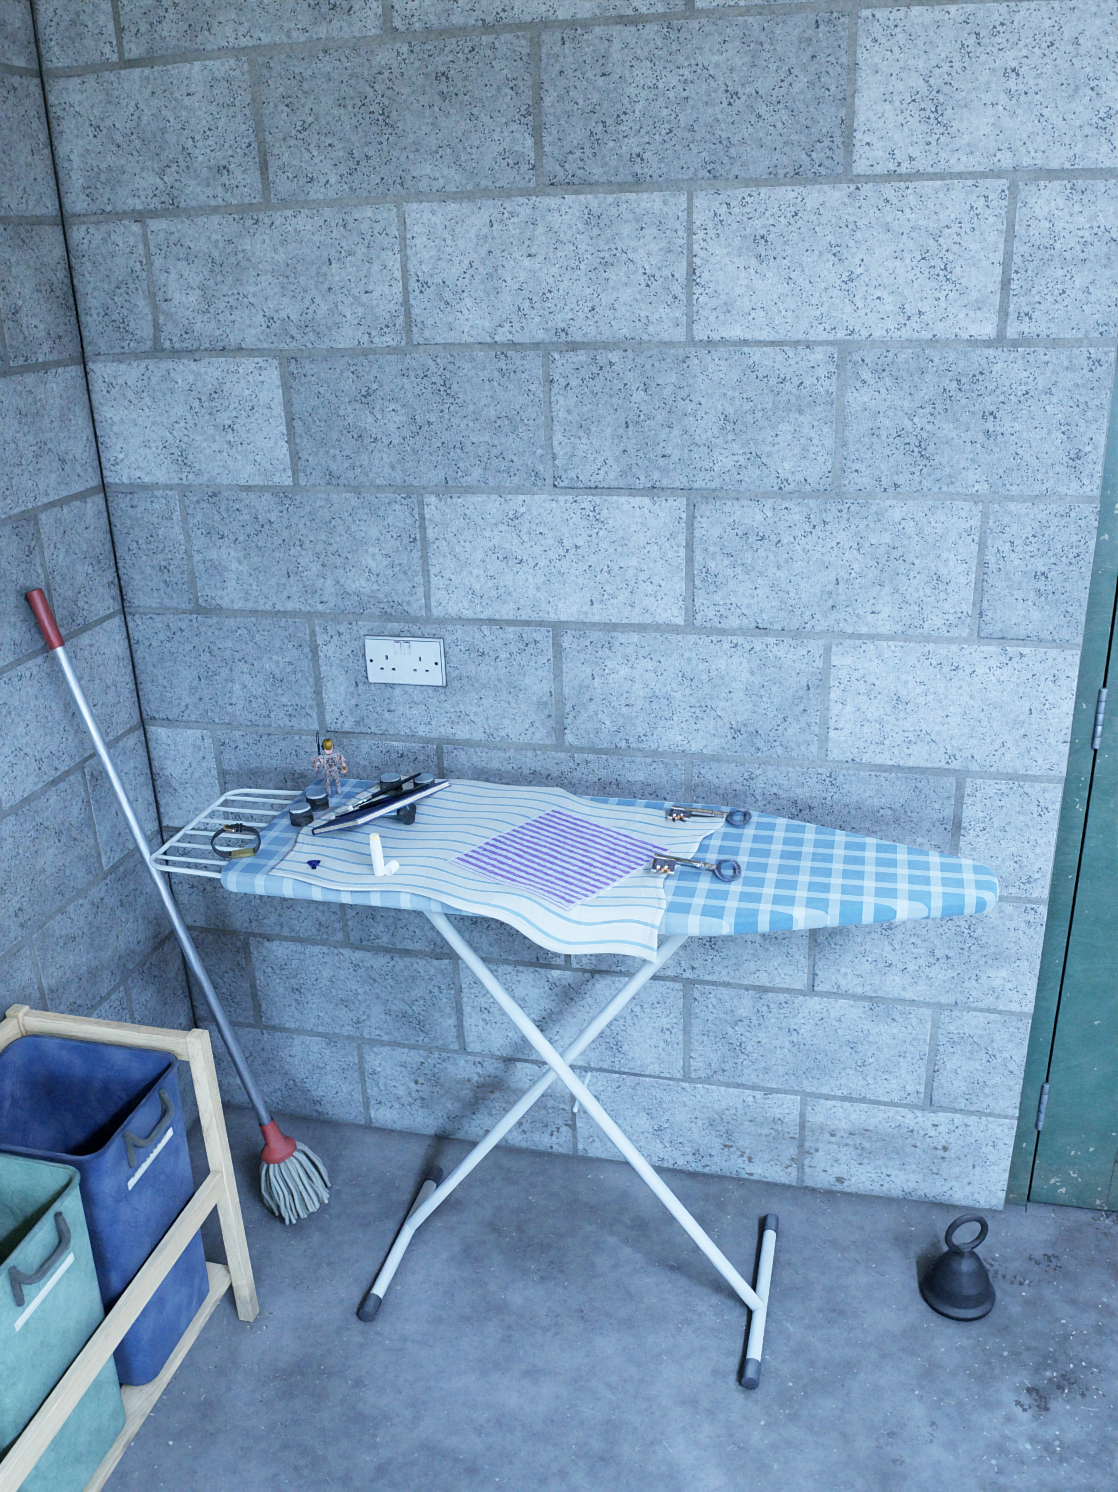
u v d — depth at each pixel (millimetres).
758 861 1819
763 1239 2255
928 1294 2122
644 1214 2354
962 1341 2045
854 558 1923
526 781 2210
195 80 1885
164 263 2010
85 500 2143
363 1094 2586
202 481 2141
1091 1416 1895
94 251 2029
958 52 1631
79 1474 1709
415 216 1886
